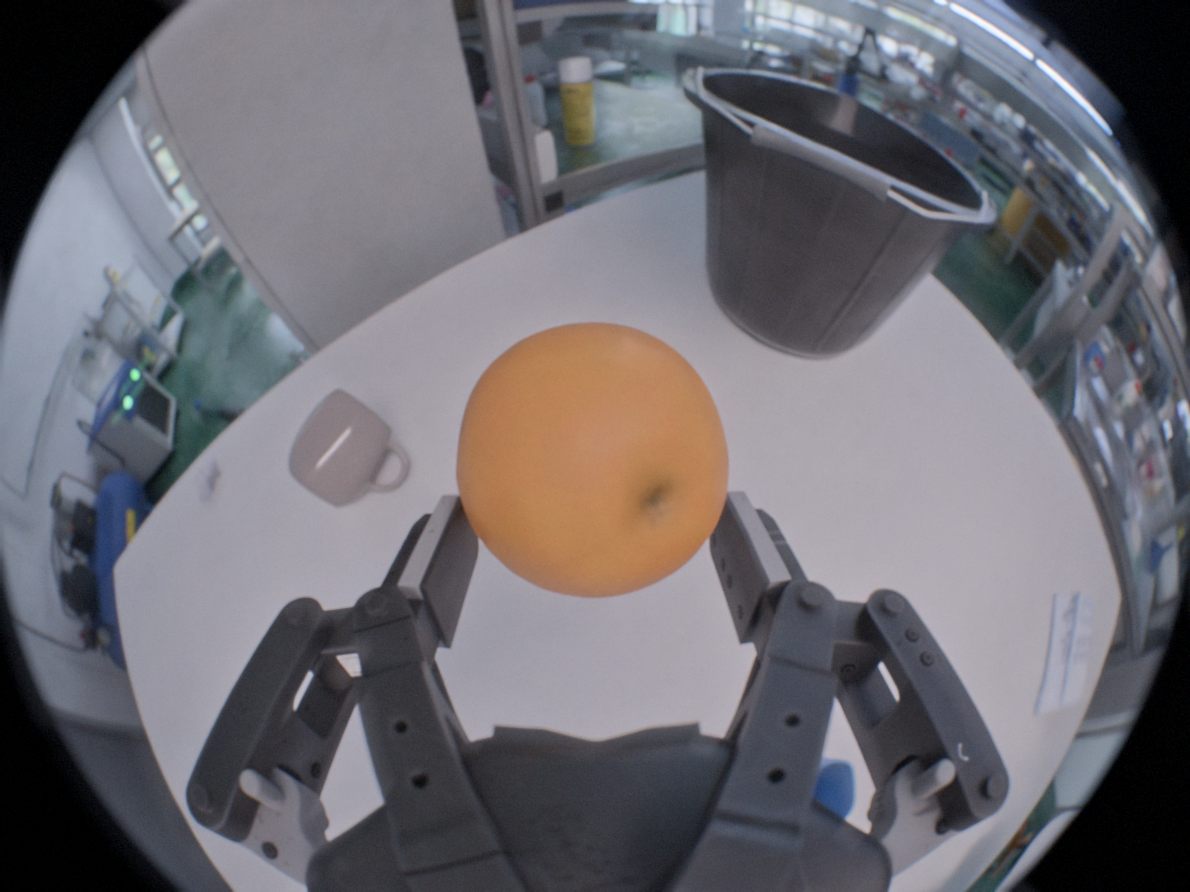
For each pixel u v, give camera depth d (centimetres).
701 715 28.4
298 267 46.1
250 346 165.5
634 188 192.5
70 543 48.5
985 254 179.8
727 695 28.9
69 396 68.7
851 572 32.4
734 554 9.3
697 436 8.0
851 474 36.6
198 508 39.0
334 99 29.5
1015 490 33.2
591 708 29.3
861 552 33.1
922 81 235.8
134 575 33.8
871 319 33.2
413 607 7.4
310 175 36.4
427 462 39.9
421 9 24.3
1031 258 164.4
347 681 6.6
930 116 147.7
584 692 30.0
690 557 8.9
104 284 101.6
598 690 30.0
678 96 228.8
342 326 59.8
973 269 168.7
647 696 29.5
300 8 13.6
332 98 29.2
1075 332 48.3
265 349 162.1
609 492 7.3
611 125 72.3
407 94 35.4
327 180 38.8
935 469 35.9
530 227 65.4
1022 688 21.5
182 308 210.2
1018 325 106.0
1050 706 17.2
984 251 181.6
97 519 68.7
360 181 42.4
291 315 51.1
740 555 8.9
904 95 163.3
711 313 46.3
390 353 46.8
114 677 50.6
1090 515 28.1
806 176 21.9
